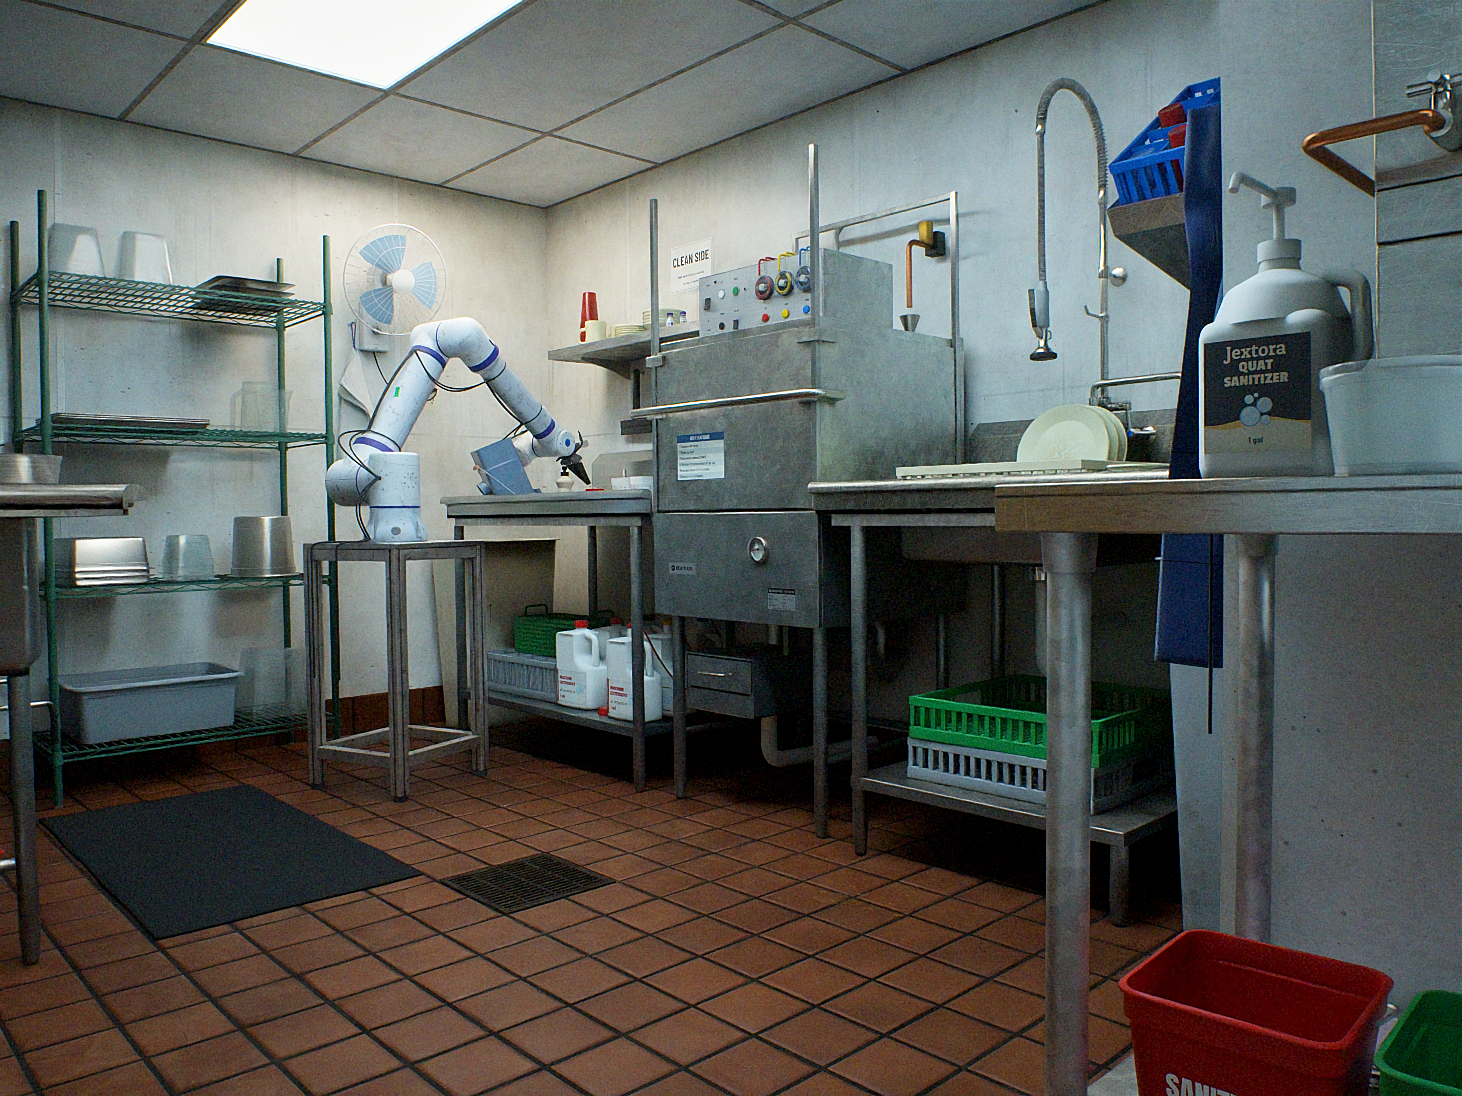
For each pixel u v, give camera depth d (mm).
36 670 3530
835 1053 1704
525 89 3476
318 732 3396
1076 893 1007
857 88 3515
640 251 4391
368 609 4330
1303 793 1366
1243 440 1235
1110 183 2918
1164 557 1686
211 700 3523
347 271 4246
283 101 3536
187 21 2944
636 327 4124
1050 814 1018
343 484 3499
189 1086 1606
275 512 4069
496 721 4425
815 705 2839
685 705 3265
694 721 3488
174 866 2629
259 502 4028
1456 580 1235
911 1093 1580
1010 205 3146
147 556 3763
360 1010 1865
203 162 3865
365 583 4320
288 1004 1887
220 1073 1645
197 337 3865
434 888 2490
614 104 3630
